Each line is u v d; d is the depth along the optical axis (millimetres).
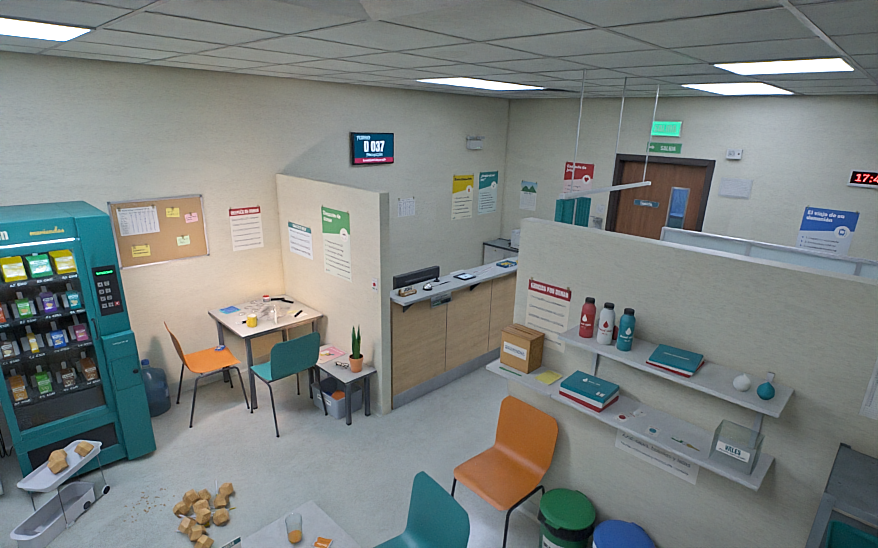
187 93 3983
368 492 3377
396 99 5488
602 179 6177
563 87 4652
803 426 2015
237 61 3347
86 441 3248
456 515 2205
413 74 3866
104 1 1665
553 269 2706
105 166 3707
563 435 2902
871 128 4332
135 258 3989
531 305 2864
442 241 6601
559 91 5025
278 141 4628
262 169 4583
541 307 2816
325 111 4901
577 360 2721
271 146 4591
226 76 4163
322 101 4851
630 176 6027
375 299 3958
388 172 5658
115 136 3706
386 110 5427
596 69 3100
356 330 4256
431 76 3977
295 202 4528
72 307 3324
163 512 3151
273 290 4970
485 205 7067
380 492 3380
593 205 6336
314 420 4164
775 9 1463
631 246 2367
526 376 2769
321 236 4334
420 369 4483
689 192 5590
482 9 1604
